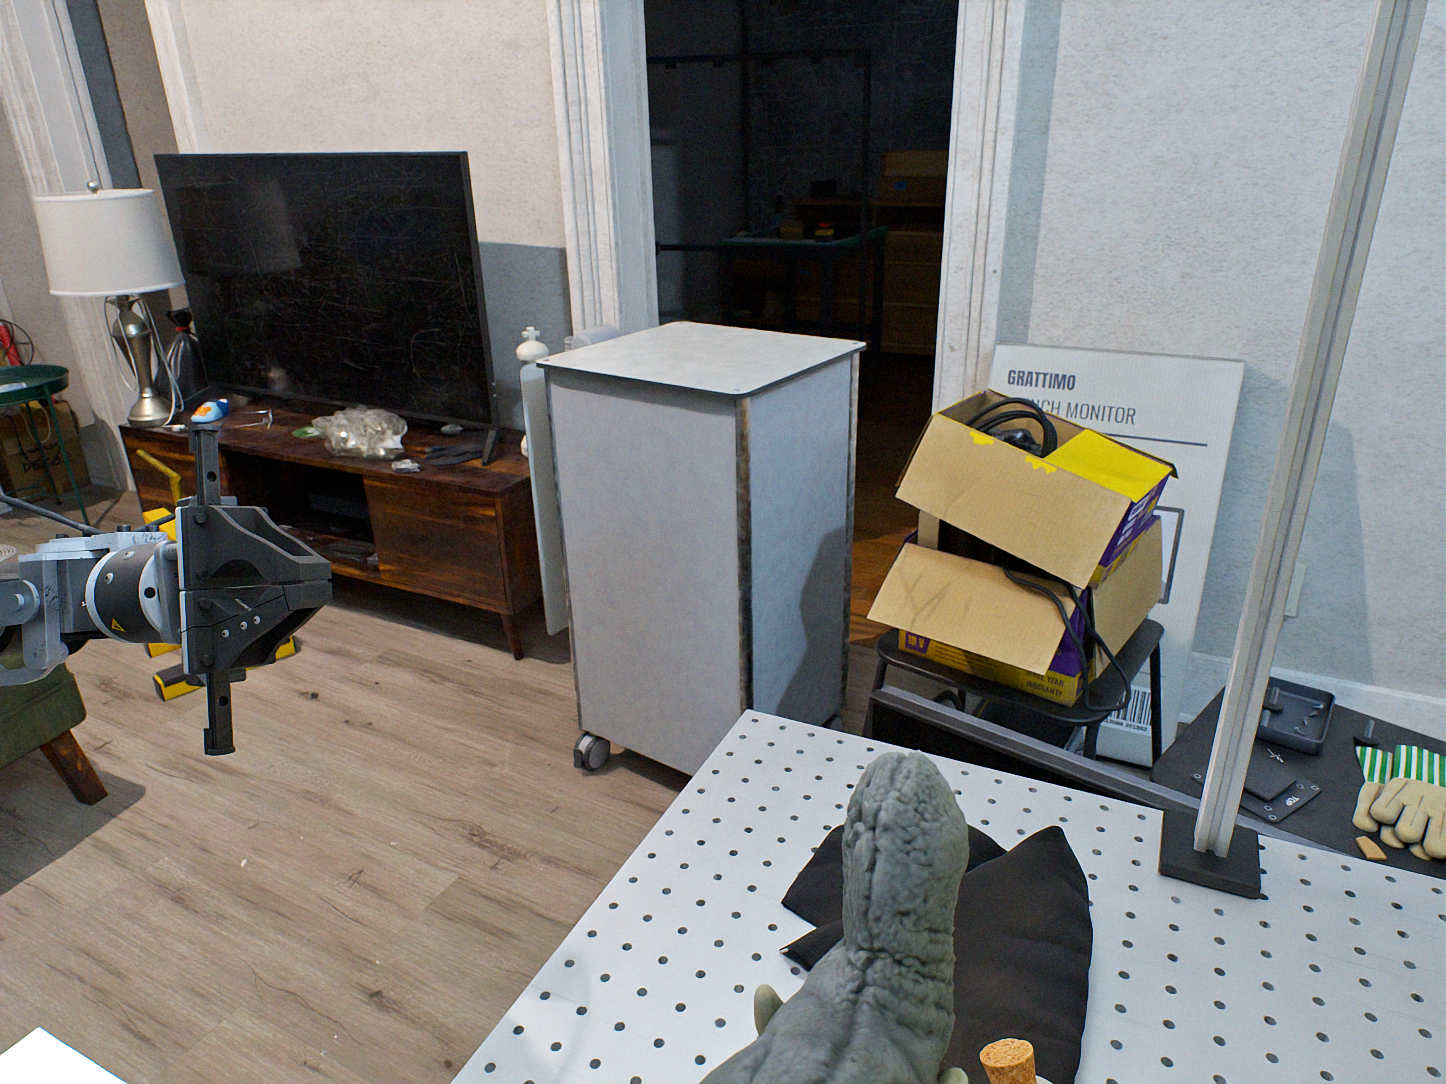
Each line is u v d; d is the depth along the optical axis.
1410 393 1.763
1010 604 1.373
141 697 2.338
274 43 2.641
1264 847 0.663
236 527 0.485
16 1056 0.893
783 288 5.897
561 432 1.754
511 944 1.606
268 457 2.806
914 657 1.565
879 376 5.117
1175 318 1.892
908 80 5.300
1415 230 1.673
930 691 2.290
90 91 3.462
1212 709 1.411
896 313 5.315
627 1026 0.541
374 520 2.450
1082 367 1.886
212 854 1.823
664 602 1.748
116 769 2.074
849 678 2.351
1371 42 0.454
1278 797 1.222
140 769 2.072
